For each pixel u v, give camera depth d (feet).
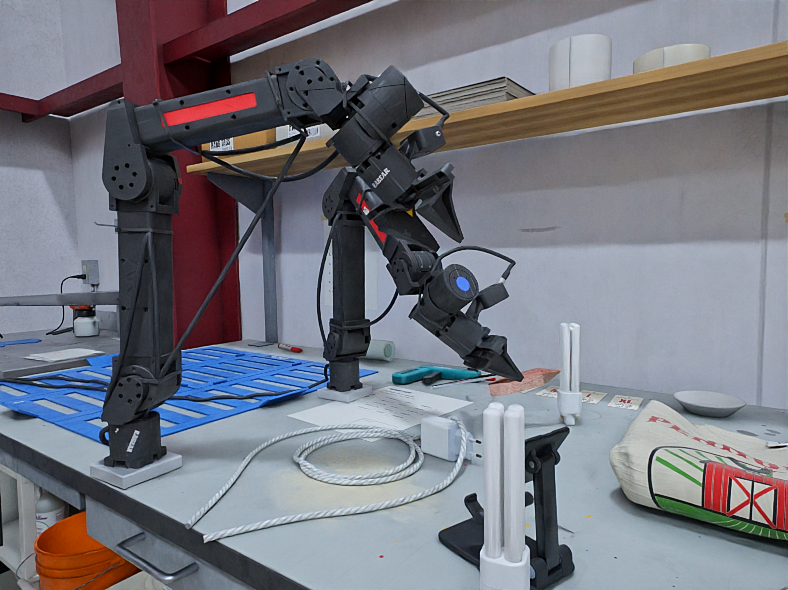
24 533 5.456
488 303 2.706
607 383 3.823
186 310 6.079
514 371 2.739
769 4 3.140
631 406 3.202
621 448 1.957
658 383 3.622
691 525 1.820
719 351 3.397
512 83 3.255
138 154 2.094
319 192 5.421
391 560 1.627
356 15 4.972
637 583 1.506
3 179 7.988
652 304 3.609
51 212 8.492
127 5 5.572
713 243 3.375
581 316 3.901
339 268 3.216
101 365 4.672
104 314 8.128
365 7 4.902
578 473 2.246
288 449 2.574
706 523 1.833
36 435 2.874
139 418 2.281
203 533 1.818
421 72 4.586
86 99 7.000
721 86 2.756
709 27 3.318
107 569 5.020
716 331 3.399
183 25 5.960
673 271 3.520
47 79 8.409
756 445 2.457
